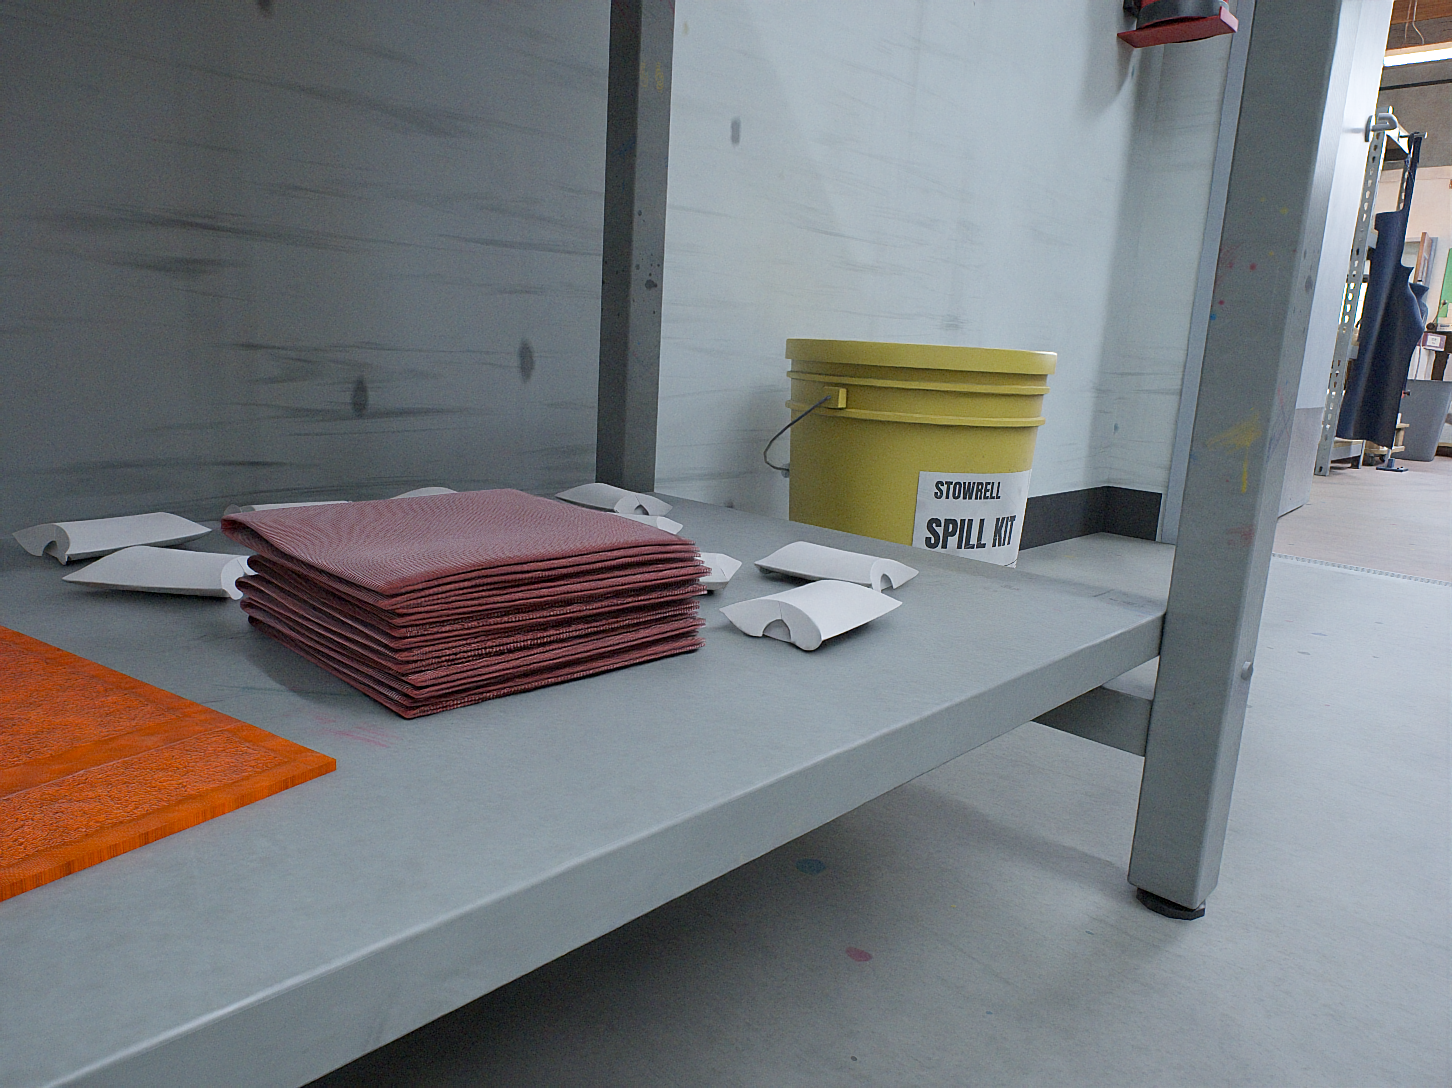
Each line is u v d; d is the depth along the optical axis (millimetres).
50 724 352
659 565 468
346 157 831
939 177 1467
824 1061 494
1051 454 1898
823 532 836
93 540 593
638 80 908
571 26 967
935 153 1449
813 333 1316
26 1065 199
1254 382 574
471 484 973
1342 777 886
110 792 305
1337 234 2451
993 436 1038
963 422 1015
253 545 455
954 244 1527
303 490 852
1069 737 944
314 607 440
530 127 953
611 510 825
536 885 279
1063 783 839
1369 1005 564
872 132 1334
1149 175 1996
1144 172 1986
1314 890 687
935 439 1024
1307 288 573
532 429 1015
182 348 764
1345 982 584
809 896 643
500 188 941
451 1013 514
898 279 1436
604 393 983
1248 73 561
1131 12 1814
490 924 269
